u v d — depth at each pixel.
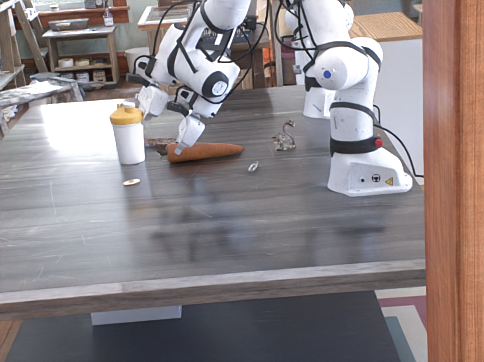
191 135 2.642
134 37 7.943
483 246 0.907
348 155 2.349
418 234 2.074
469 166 0.879
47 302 1.972
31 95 3.968
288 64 7.059
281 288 1.982
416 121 4.577
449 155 0.914
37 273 2.035
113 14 7.856
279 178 2.533
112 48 7.608
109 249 2.134
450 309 0.972
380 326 2.802
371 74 2.329
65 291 1.954
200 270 1.977
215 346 2.761
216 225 2.226
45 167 2.813
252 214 2.279
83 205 2.447
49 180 2.683
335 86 2.235
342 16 2.282
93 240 2.197
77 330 2.938
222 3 2.428
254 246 2.081
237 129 3.063
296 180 2.505
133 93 7.301
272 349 2.717
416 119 4.574
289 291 1.977
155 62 2.706
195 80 2.586
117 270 2.014
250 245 2.088
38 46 7.947
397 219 2.171
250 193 2.432
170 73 2.644
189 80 2.599
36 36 7.919
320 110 3.110
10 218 2.395
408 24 4.740
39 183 2.663
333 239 2.084
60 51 7.965
